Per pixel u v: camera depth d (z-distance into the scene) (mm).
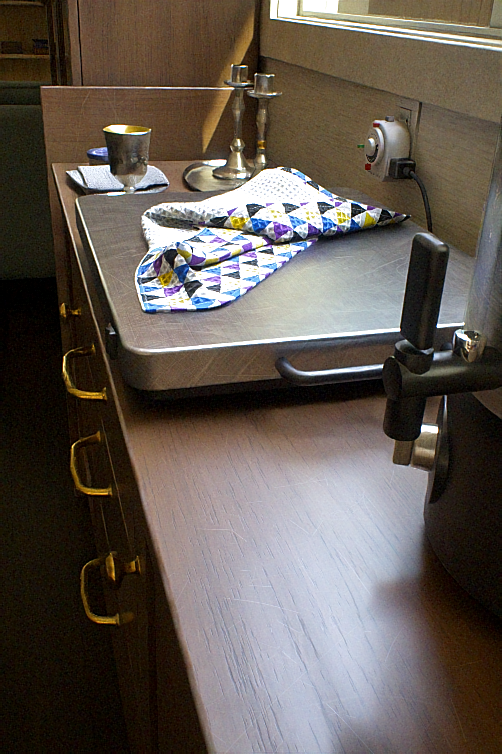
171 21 1505
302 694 372
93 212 901
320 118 1344
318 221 823
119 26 1483
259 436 586
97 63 1502
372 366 590
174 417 607
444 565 434
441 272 328
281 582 442
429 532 454
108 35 1485
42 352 2560
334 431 597
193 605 423
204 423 600
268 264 746
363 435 593
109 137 1085
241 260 754
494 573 396
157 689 705
